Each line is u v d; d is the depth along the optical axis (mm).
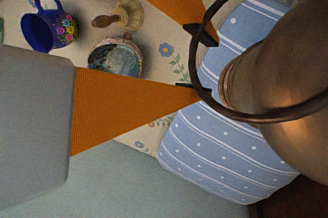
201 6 76
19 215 589
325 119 56
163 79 571
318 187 540
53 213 616
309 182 577
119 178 767
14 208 600
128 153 872
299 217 561
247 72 109
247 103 111
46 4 547
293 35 59
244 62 130
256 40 350
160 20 479
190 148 526
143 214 685
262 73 65
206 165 534
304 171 65
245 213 791
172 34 491
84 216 632
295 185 627
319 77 55
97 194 697
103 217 644
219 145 490
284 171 472
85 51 597
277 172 477
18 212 594
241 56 150
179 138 538
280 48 61
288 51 59
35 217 596
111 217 651
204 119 466
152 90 54
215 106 70
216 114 442
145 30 506
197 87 76
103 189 717
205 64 426
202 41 99
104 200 688
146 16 484
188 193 795
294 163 65
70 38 510
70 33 502
